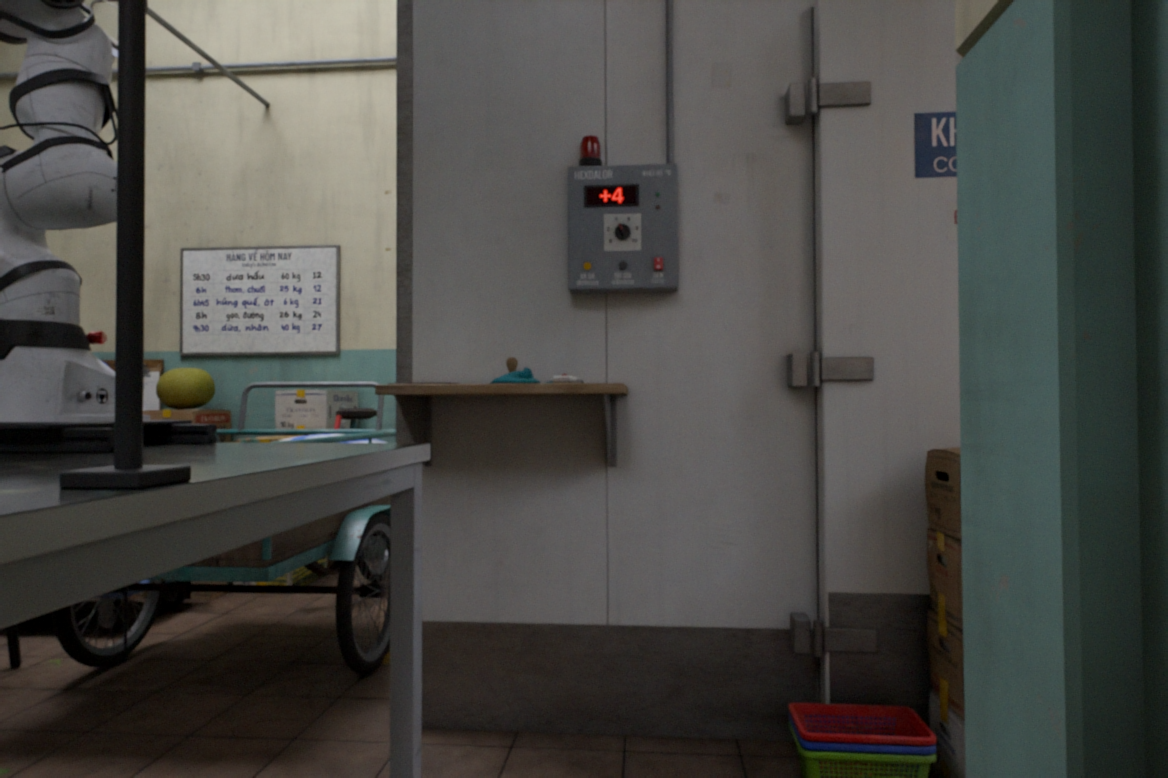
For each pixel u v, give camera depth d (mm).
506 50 2173
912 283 1979
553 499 2132
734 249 2103
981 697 709
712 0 2124
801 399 2078
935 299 1973
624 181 2064
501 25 2175
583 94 2150
